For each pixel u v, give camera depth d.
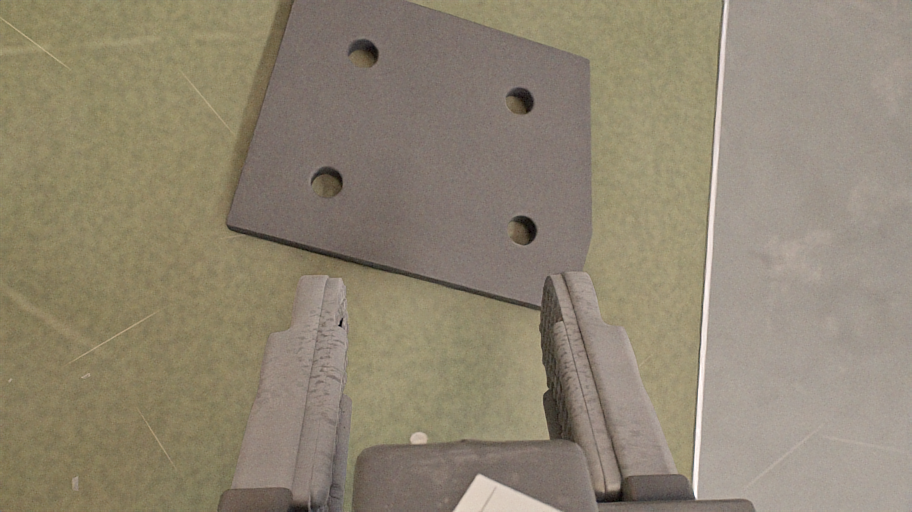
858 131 1.337
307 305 0.176
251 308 0.262
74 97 0.262
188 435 0.252
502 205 0.275
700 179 0.303
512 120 0.280
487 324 0.277
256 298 0.263
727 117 1.292
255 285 0.263
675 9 0.313
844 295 1.282
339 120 0.268
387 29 0.276
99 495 0.244
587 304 0.180
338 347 0.166
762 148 1.295
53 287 0.251
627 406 0.152
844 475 1.231
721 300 1.237
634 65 0.305
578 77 0.288
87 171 0.259
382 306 0.271
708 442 1.195
